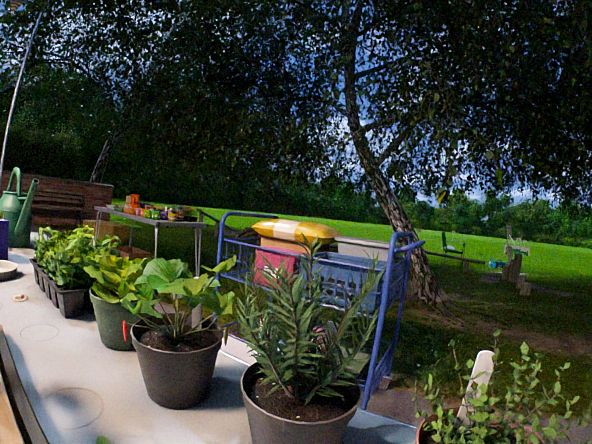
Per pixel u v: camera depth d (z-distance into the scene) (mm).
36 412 187
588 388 1179
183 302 2439
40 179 4897
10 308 363
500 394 1298
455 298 3609
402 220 3645
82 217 5897
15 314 352
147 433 220
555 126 2071
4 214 702
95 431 198
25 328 326
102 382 277
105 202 6423
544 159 2299
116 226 4499
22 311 371
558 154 2240
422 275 3330
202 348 295
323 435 190
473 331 2357
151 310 239
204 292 270
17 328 316
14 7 2072
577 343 1889
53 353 296
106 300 331
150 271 315
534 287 4565
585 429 843
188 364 265
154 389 263
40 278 475
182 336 304
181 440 224
